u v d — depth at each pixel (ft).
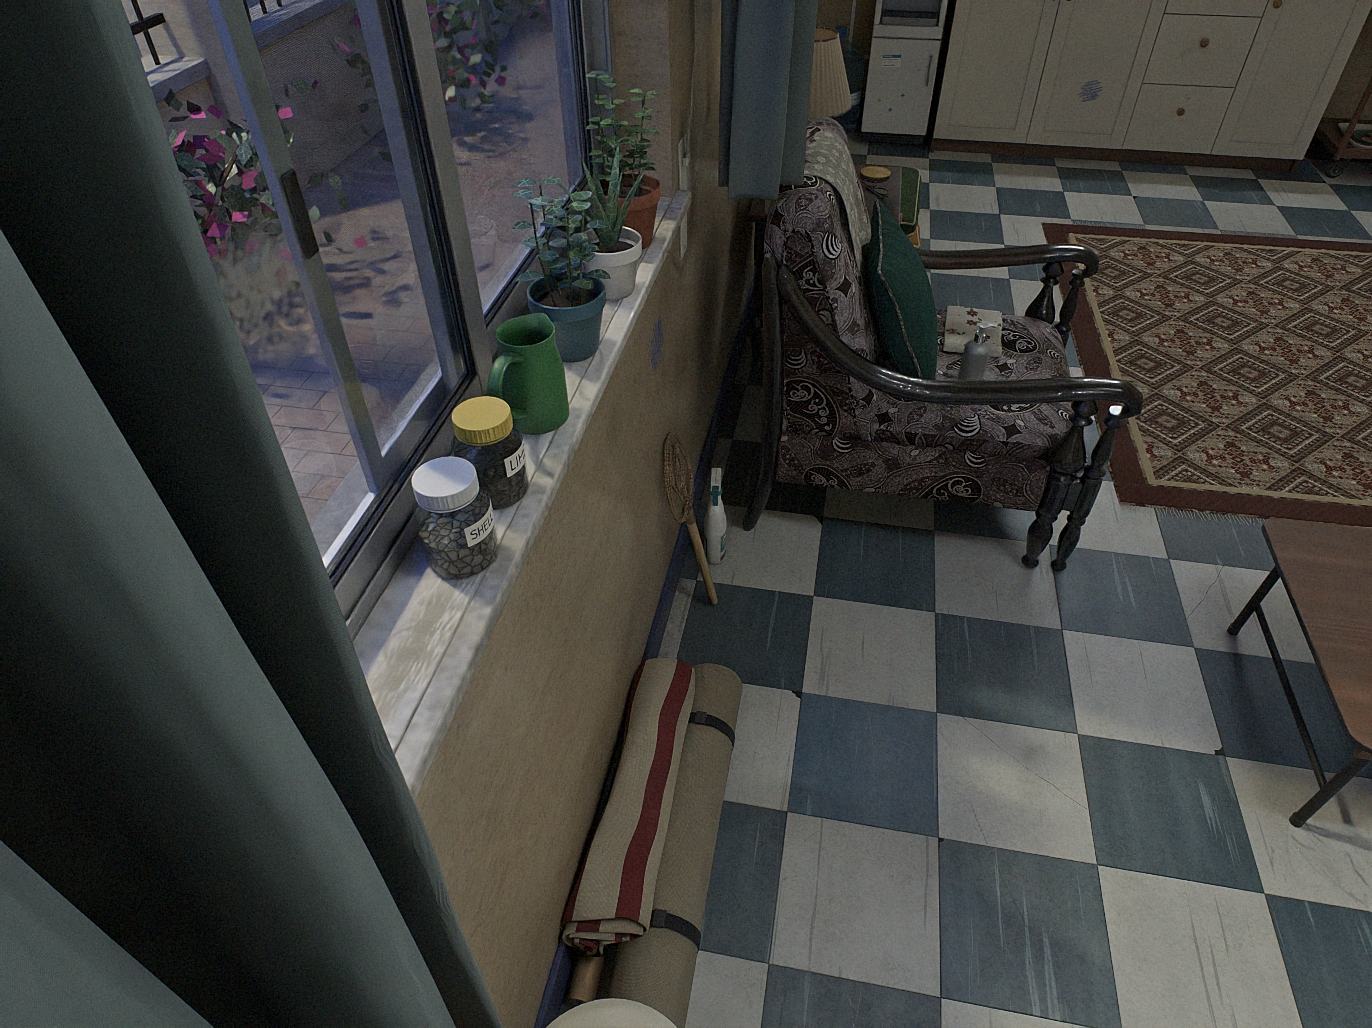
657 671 5.980
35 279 0.731
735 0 5.271
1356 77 13.932
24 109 0.589
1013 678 6.714
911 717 6.464
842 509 8.135
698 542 6.808
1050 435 6.912
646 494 5.873
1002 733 6.358
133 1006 0.644
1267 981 5.115
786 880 5.578
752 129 5.596
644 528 5.948
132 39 0.553
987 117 13.989
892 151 14.587
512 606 3.502
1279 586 7.383
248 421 0.746
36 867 0.973
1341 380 9.578
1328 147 13.528
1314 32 12.454
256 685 0.683
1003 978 5.140
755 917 5.410
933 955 5.237
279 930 0.947
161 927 1.134
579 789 5.015
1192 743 6.283
